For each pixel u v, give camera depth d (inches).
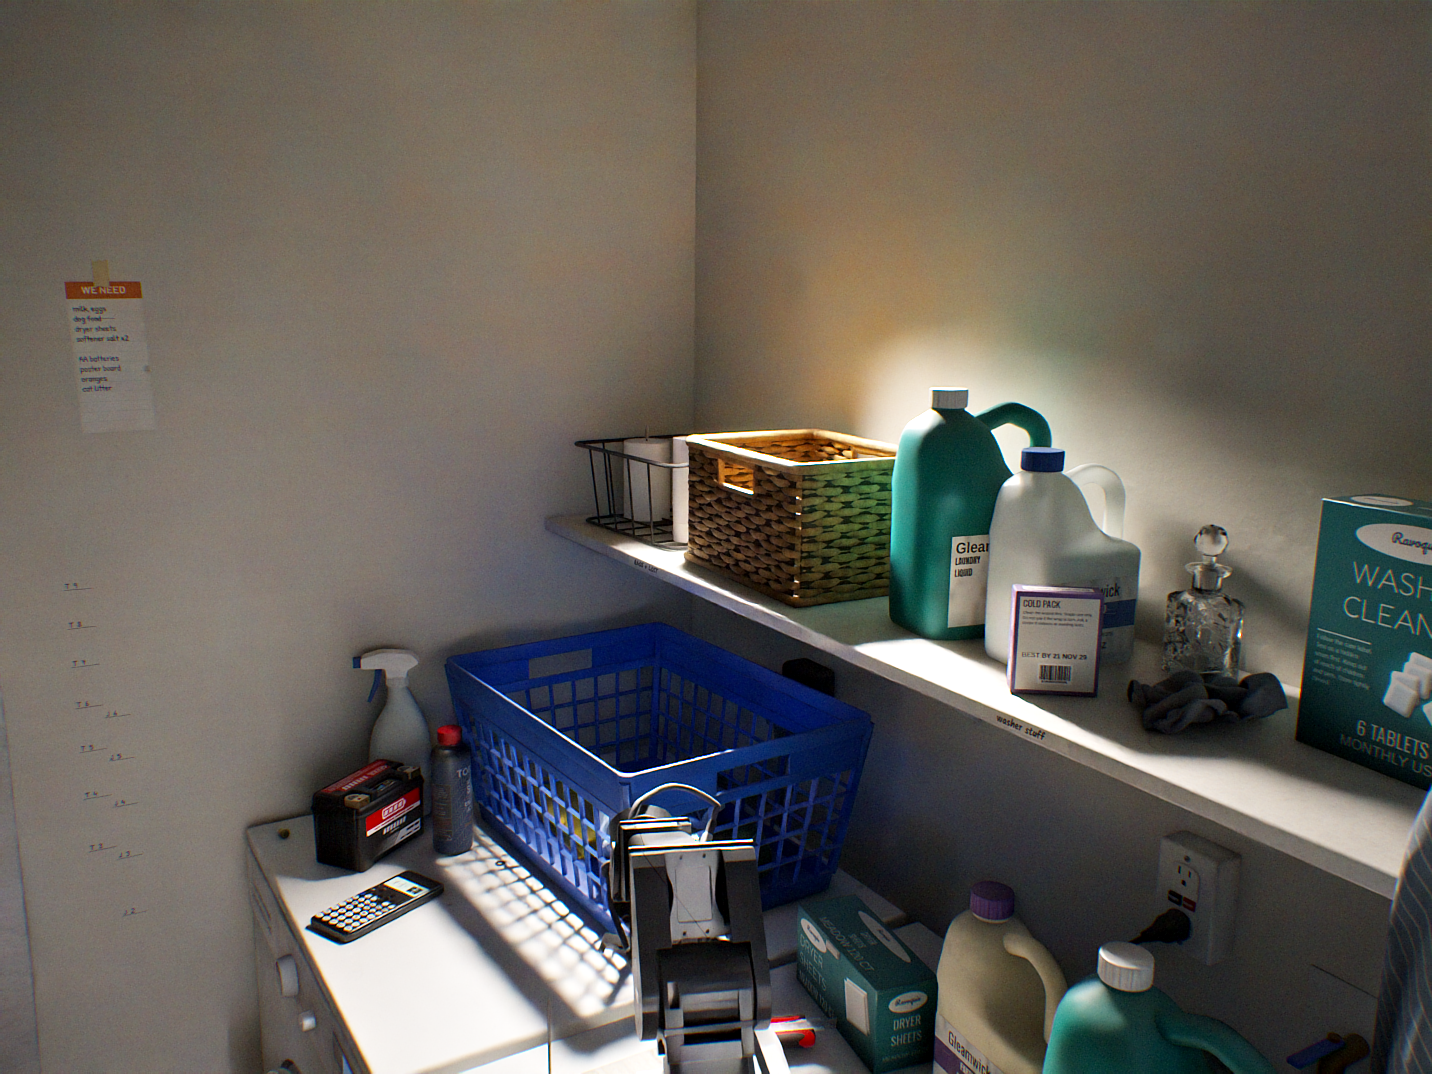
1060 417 55.90
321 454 72.12
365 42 69.30
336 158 69.60
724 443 66.93
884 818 70.27
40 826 68.05
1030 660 45.36
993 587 49.37
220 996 74.96
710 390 82.36
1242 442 48.02
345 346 71.71
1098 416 54.01
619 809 55.86
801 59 70.15
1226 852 49.98
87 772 68.77
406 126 71.25
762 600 58.84
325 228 69.97
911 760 67.62
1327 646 39.98
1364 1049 45.72
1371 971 45.65
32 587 65.69
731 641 83.16
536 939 59.82
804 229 71.44
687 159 80.84
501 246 75.43
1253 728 42.48
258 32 66.44
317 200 69.48
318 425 71.73
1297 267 45.40
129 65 63.67
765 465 58.37
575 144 76.69
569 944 59.40
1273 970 49.21
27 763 67.14
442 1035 52.24
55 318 63.99
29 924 68.70
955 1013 46.80
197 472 68.82
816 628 54.13
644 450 75.91
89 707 68.20
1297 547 46.45
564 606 82.14
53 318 63.94
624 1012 54.68
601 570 83.09
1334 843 33.79
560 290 77.92
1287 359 46.07
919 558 52.32
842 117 67.44
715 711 85.99
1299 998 48.34
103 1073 72.26
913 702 66.98
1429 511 37.50
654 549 69.88
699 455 64.67
